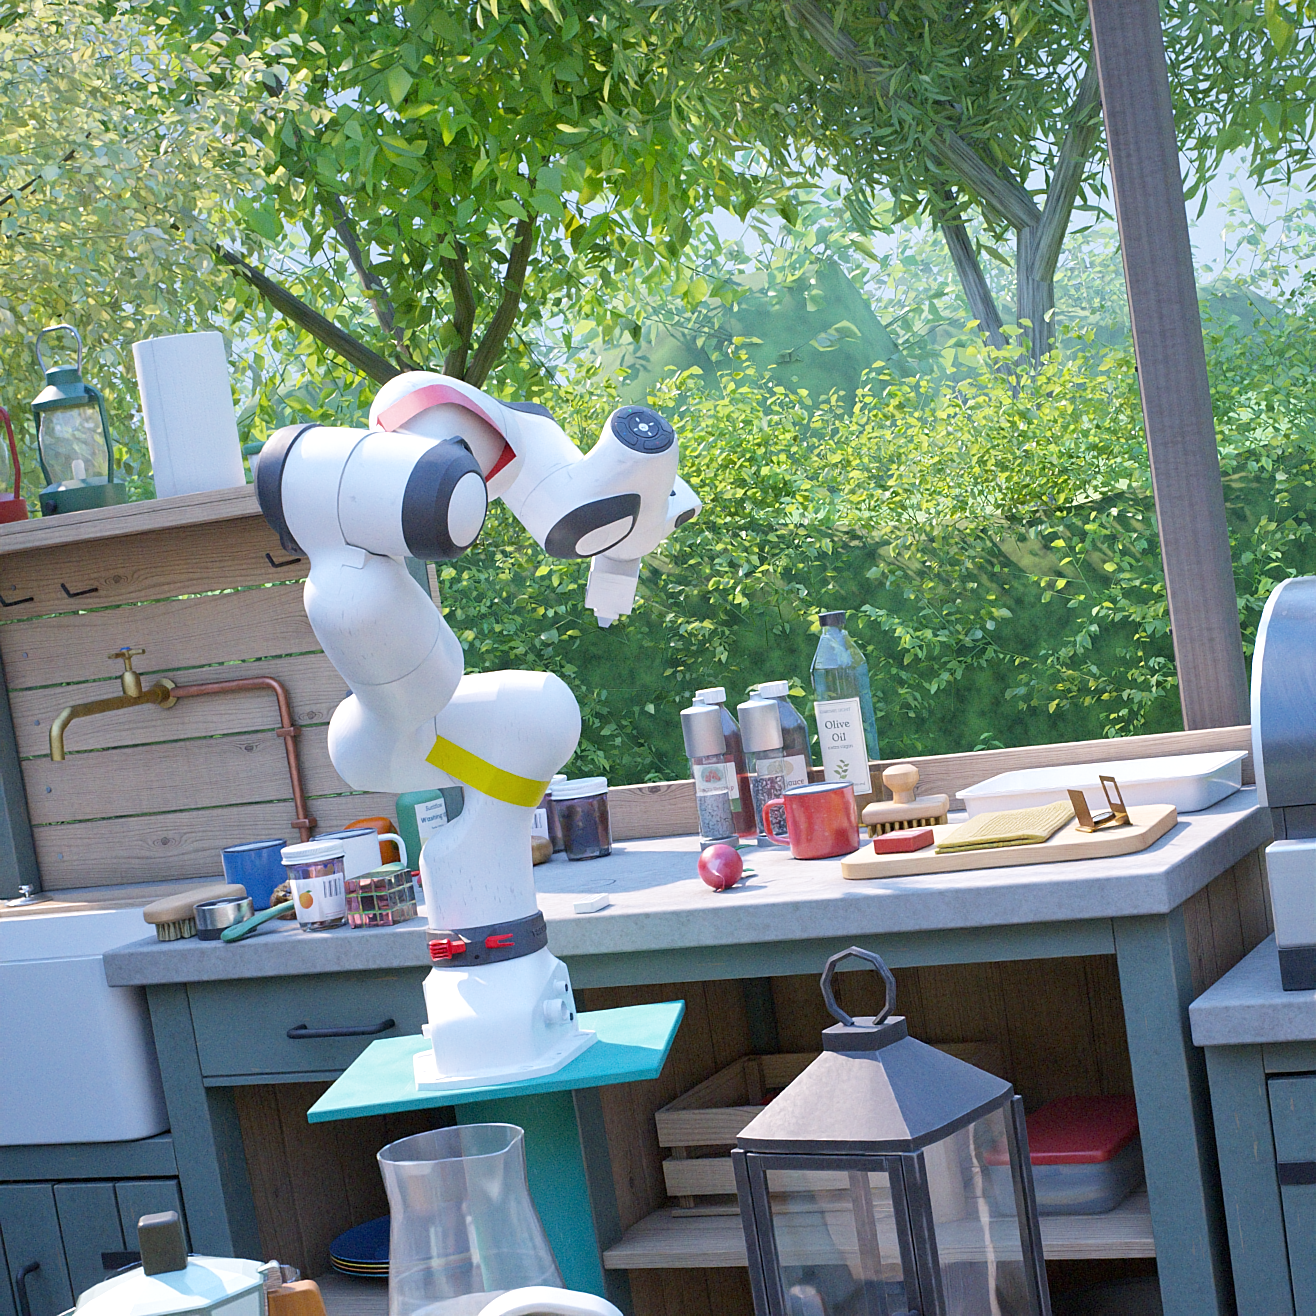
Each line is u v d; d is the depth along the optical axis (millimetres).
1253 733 2774
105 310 17247
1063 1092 3483
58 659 3949
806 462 12808
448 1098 2630
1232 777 3247
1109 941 2835
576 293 34561
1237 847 3025
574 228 30363
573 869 3422
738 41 18133
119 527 3672
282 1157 3464
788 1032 3614
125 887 3927
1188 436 3356
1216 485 3392
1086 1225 2964
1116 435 12305
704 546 13255
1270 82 17245
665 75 19076
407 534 2457
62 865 4006
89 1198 3375
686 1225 3195
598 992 3217
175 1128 3315
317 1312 1541
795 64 17726
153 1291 1501
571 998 2797
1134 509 12242
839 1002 3579
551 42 24131
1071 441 12108
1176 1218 2857
